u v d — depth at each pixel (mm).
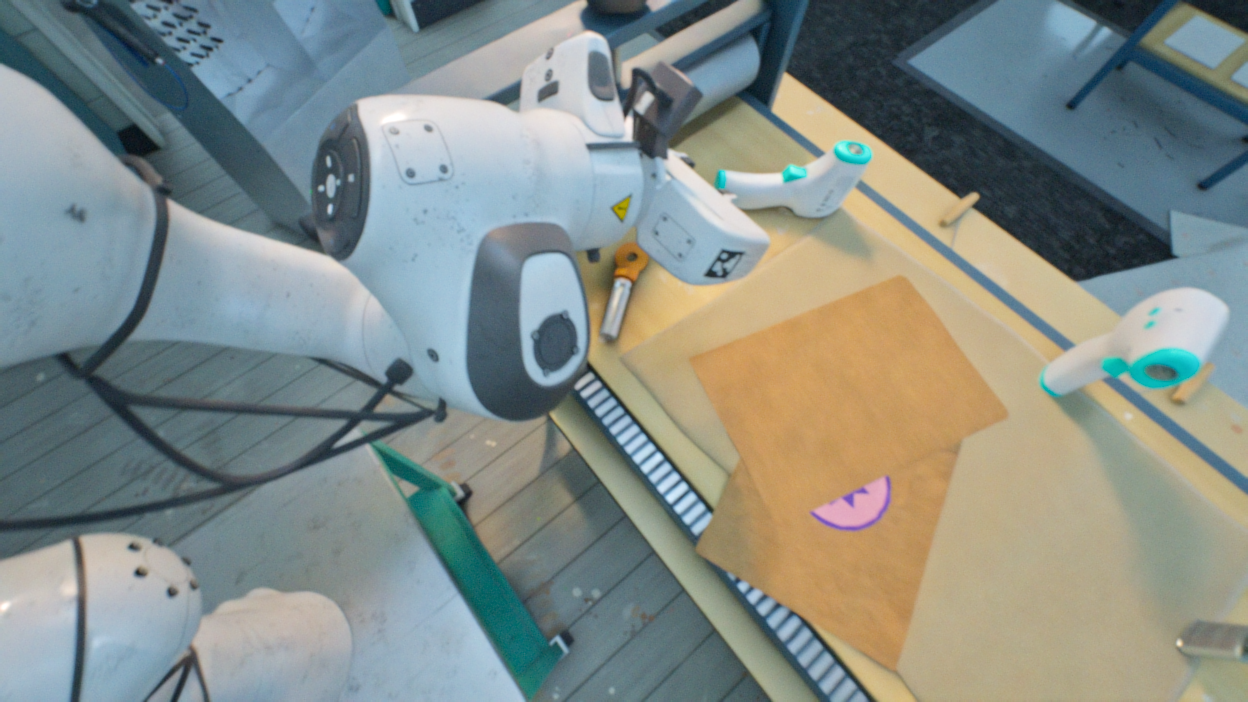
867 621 428
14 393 1312
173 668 374
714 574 502
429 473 971
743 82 648
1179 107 1777
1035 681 413
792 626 436
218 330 262
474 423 1284
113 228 182
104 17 898
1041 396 518
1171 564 450
